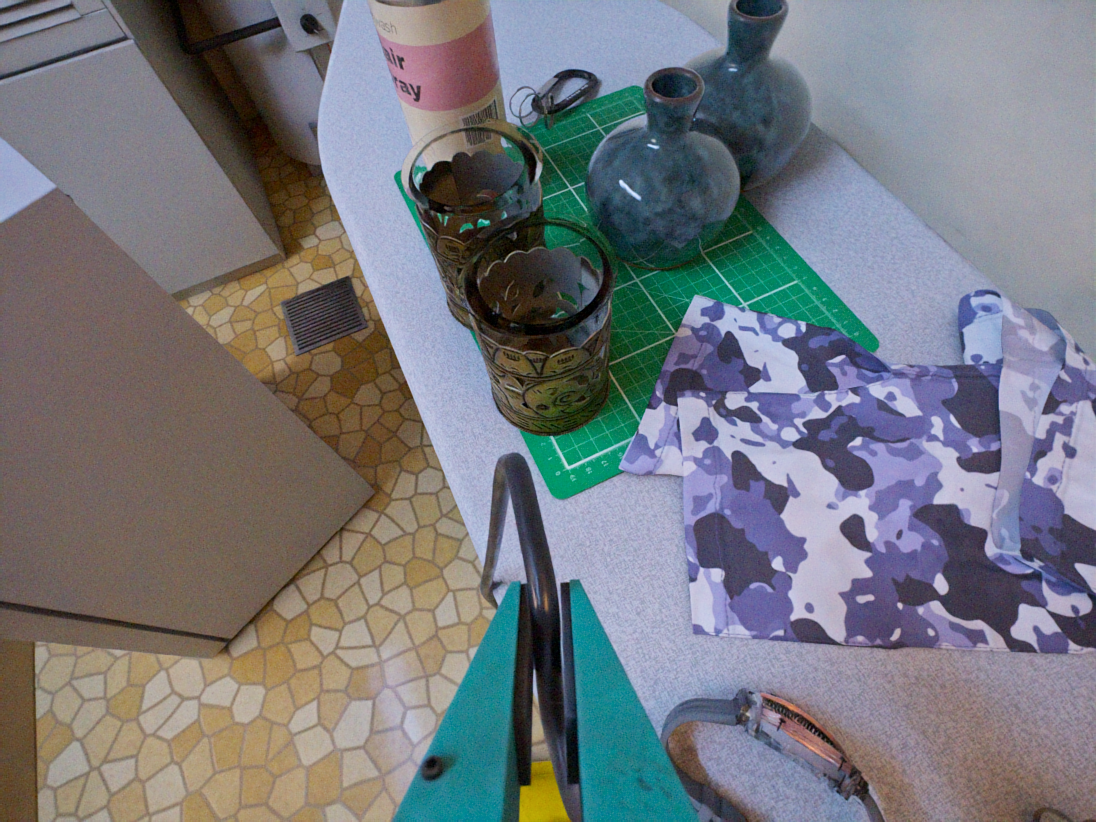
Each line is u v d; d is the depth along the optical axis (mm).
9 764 1049
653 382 331
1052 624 257
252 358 1456
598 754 76
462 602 1135
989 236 377
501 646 97
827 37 428
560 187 412
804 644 263
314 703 1067
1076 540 265
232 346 1479
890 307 346
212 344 711
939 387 300
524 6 533
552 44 501
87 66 1055
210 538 907
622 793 70
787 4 320
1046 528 268
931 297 348
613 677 89
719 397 318
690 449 298
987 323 319
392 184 430
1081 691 246
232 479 872
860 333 336
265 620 1145
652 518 296
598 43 497
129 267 582
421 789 72
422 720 1041
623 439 315
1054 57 303
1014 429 284
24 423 586
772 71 346
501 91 346
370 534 1214
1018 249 363
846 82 429
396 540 1204
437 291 378
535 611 107
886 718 247
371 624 1127
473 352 353
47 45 1019
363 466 1291
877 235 373
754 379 324
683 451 297
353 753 1024
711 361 332
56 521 677
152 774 1031
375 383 1393
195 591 950
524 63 490
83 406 625
